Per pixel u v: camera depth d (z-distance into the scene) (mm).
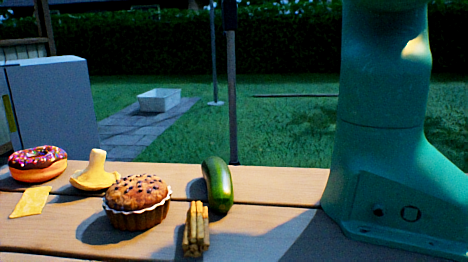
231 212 493
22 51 2734
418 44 404
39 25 2963
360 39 427
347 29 444
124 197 445
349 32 441
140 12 7057
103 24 7293
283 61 6918
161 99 4058
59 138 1881
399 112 395
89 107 1930
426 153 411
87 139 1967
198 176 615
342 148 450
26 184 606
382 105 396
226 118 3737
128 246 424
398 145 404
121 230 456
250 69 7066
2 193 574
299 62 6889
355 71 408
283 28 6719
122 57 7484
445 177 396
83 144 1962
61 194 574
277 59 6946
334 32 6666
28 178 593
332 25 6545
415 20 417
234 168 644
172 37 7207
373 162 416
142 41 7273
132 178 484
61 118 1861
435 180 392
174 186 580
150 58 7429
